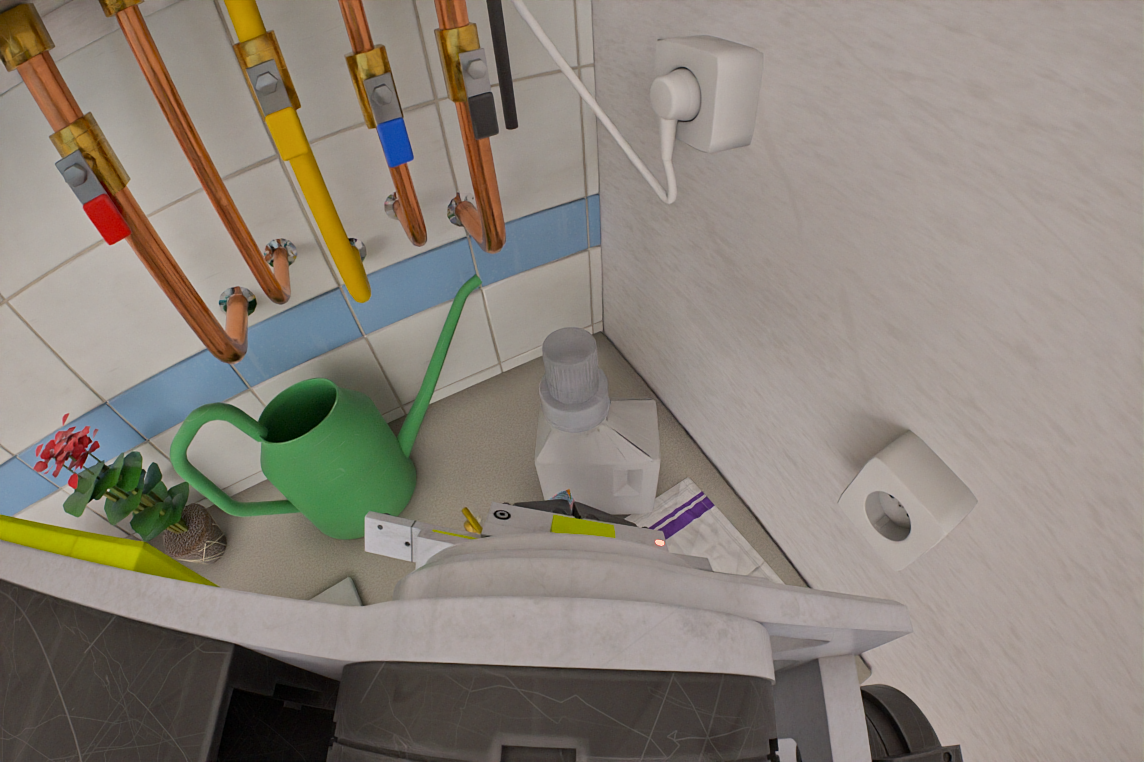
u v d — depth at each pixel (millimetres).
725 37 276
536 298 624
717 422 532
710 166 359
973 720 293
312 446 436
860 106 219
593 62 425
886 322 272
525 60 397
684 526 527
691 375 543
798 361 368
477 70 271
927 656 331
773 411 426
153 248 266
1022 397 201
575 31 394
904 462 270
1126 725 166
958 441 251
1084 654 192
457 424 642
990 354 211
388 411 643
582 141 490
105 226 221
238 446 550
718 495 547
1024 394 199
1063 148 135
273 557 539
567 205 542
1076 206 141
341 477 462
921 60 174
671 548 513
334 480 459
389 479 524
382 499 525
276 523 568
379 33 325
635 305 599
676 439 599
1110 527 168
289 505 519
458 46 273
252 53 217
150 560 54
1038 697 229
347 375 564
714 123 282
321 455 443
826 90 232
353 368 562
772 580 479
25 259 283
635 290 581
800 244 312
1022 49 130
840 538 400
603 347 707
